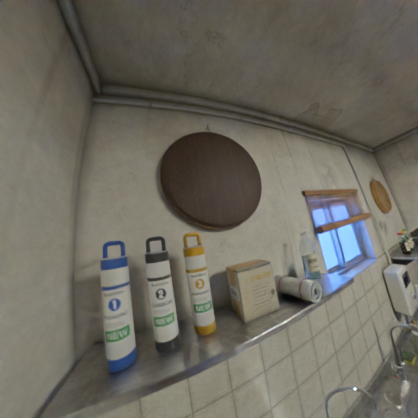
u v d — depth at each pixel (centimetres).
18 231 22.1
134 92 59.5
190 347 30.3
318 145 108.3
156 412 33.0
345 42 51.6
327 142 116.9
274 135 89.4
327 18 43.7
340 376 55.8
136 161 54.0
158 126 61.8
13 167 21.8
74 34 36.0
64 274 33.1
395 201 144.9
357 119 103.5
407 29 47.1
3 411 15.3
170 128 63.6
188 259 39.3
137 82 58.7
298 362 51.3
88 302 36.6
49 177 30.8
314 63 60.0
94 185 46.2
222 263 54.2
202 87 67.3
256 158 76.6
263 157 78.9
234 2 38.5
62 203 35.3
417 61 60.0
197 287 37.0
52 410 17.5
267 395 43.7
